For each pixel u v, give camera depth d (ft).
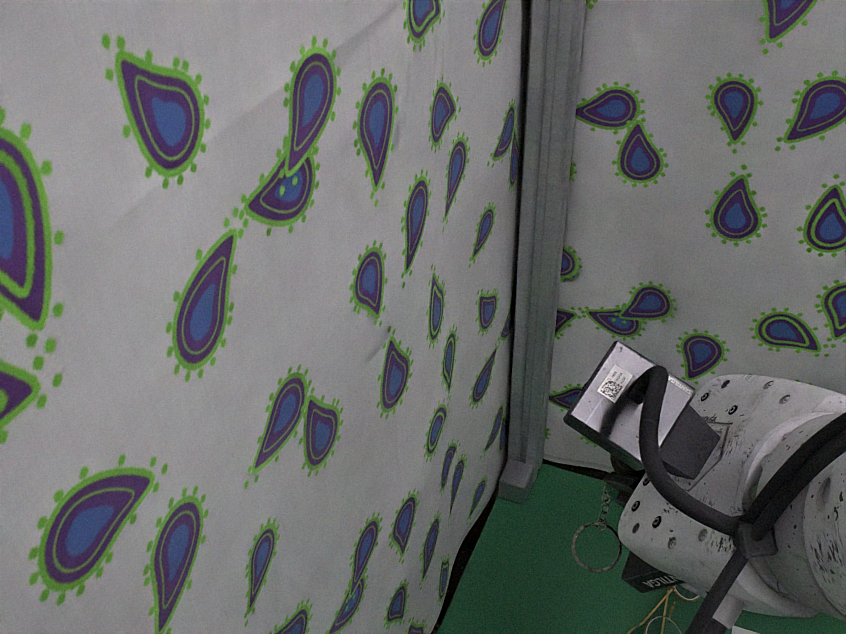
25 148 0.648
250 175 0.985
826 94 1.755
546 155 2.002
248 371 1.088
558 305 2.385
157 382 0.887
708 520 0.987
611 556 2.502
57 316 0.718
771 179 1.905
